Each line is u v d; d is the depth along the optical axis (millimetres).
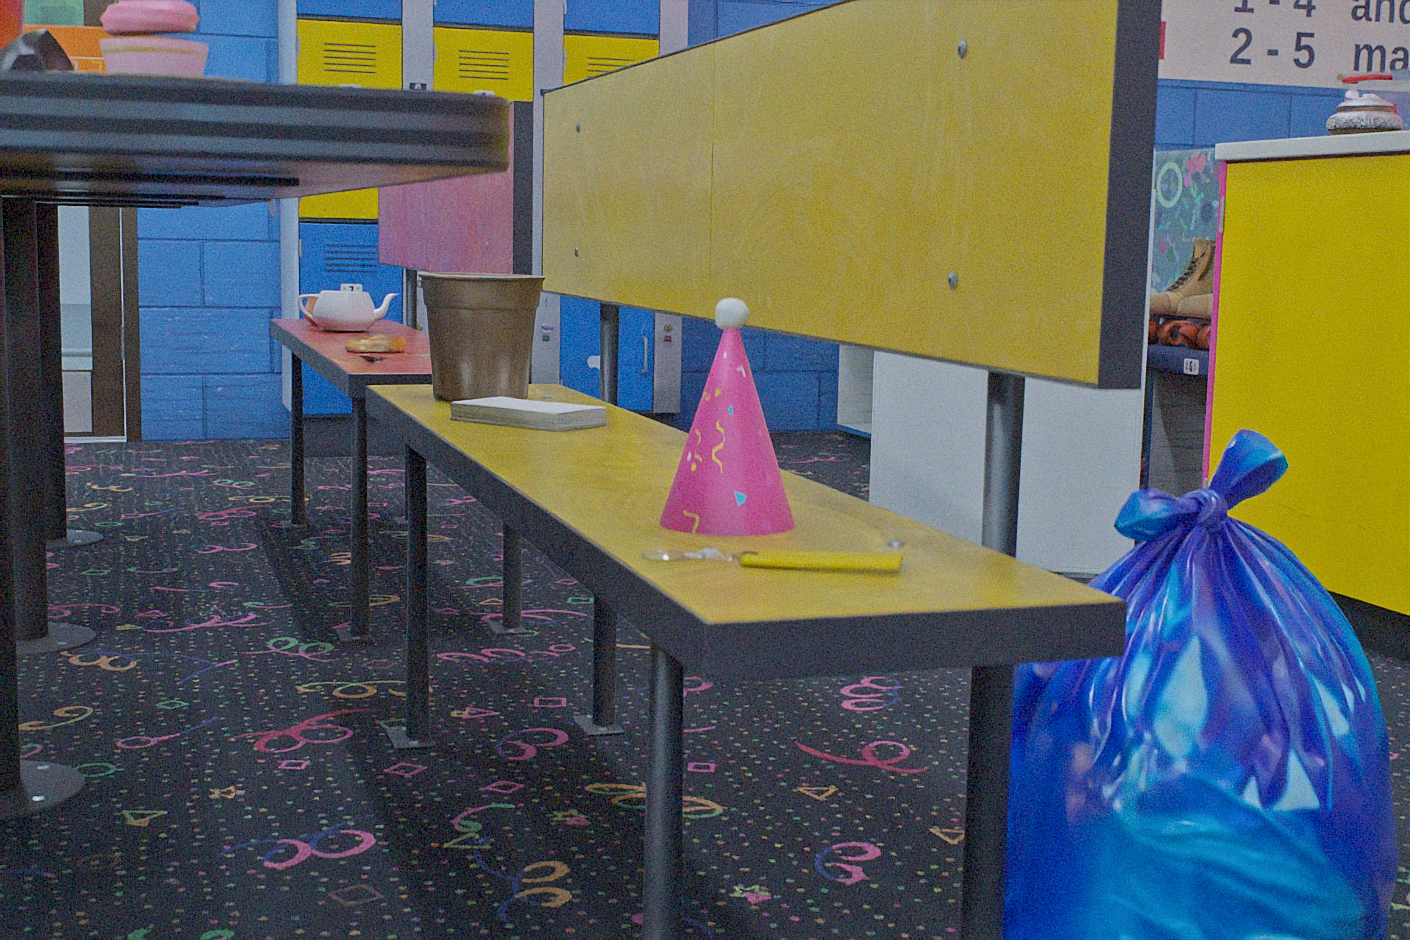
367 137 901
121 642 2779
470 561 3516
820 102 1466
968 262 1214
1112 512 3444
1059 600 1071
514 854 1877
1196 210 4280
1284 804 1337
